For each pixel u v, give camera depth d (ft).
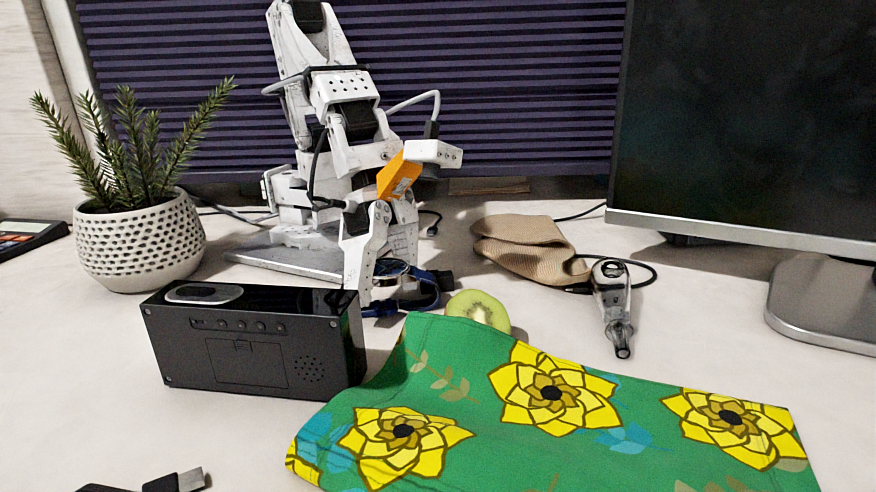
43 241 2.101
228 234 2.143
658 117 1.461
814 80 1.258
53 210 2.326
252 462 0.995
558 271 1.548
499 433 0.981
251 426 1.087
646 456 0.935
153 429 1.088
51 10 2.062
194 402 1.164
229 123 2.278
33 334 1.460
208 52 2.127
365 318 1.481
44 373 1.286
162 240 1.628
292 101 1.660
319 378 1.115
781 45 1.264
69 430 1.094
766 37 1.272
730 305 1.481
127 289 1.651
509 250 1.797
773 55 1.279
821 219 1.359
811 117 1.288
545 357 1.216
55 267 1.892
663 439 0.996
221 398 1.174
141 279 1.626
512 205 2.376
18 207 2.326
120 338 1.425
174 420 1.111
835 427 1.028
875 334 1.255
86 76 2.166
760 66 1.300
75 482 0.964
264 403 1.153
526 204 2.382
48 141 2.193
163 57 2.151
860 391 1.124
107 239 1.555
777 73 1.288
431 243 1.980
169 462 1.002
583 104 2.189
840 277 1.534
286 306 1.087
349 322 1.097
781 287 1.489
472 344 1.173
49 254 2.011
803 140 1.314
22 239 2.053
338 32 1.582
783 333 1.325
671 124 1.452
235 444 1.040
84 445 1.051
